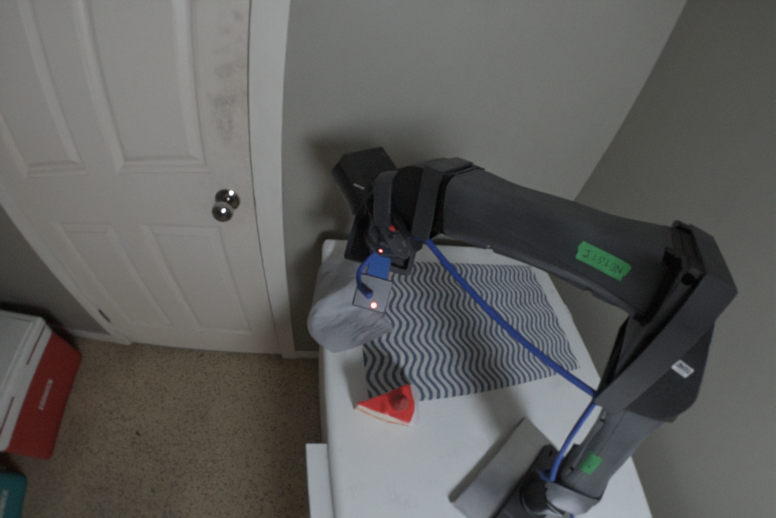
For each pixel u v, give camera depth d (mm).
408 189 268
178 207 604
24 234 501
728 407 287
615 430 176
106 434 764
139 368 1016
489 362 520
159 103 417
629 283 142
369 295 307
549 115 557
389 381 460
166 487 728
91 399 829
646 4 339
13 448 425
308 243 765
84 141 412
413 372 480
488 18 398
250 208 649
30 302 751
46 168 425
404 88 494
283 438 1019
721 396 307
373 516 304
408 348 512
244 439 970
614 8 359
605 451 189
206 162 542
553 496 261
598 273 158
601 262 154
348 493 322
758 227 274
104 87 359
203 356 1165
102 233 604
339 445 371
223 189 593
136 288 799
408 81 484
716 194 355
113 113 398
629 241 139
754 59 224
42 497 465
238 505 777
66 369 802
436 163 246
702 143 372
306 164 590
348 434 385
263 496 830
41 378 645
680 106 406
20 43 218
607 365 189
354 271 527
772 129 227
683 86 387
